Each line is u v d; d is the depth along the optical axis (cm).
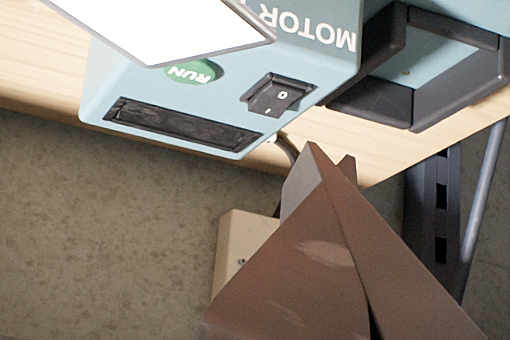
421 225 82.5
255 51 43.3
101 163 76.6
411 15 50.2
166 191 78.3
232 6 30.5
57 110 72.0
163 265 76.3
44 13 57.9
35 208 73.2
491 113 65.7
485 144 94.4
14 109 72.5
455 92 55.4
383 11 50.7
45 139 75.1
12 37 61.3
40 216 73.2
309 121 69.8
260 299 10.0
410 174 86.1
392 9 49.9
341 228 12.1
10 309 70.2
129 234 75.8
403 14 50.0
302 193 13.9
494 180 93.6
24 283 71.2
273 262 10.7
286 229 11.5
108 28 32.6
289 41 43.3
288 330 9.7
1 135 73.7
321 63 44.0
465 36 51.4
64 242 73.4
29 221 72.7
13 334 69.8
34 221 72.9
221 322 9.3
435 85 57.6
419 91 59.2
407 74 58.1
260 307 9.8
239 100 47.9
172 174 78.9
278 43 43.0
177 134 53.3
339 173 13.6
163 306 75.3
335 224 12.2
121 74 46.9
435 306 11.3
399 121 58.6
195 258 77.6
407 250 12.3
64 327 71.5
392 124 58.7
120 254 75.0
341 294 10.7
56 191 74.3
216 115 50.6
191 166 79.9
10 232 71.8
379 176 79.2
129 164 77.6
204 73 45.0
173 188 78.6
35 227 72.8
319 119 69.3
